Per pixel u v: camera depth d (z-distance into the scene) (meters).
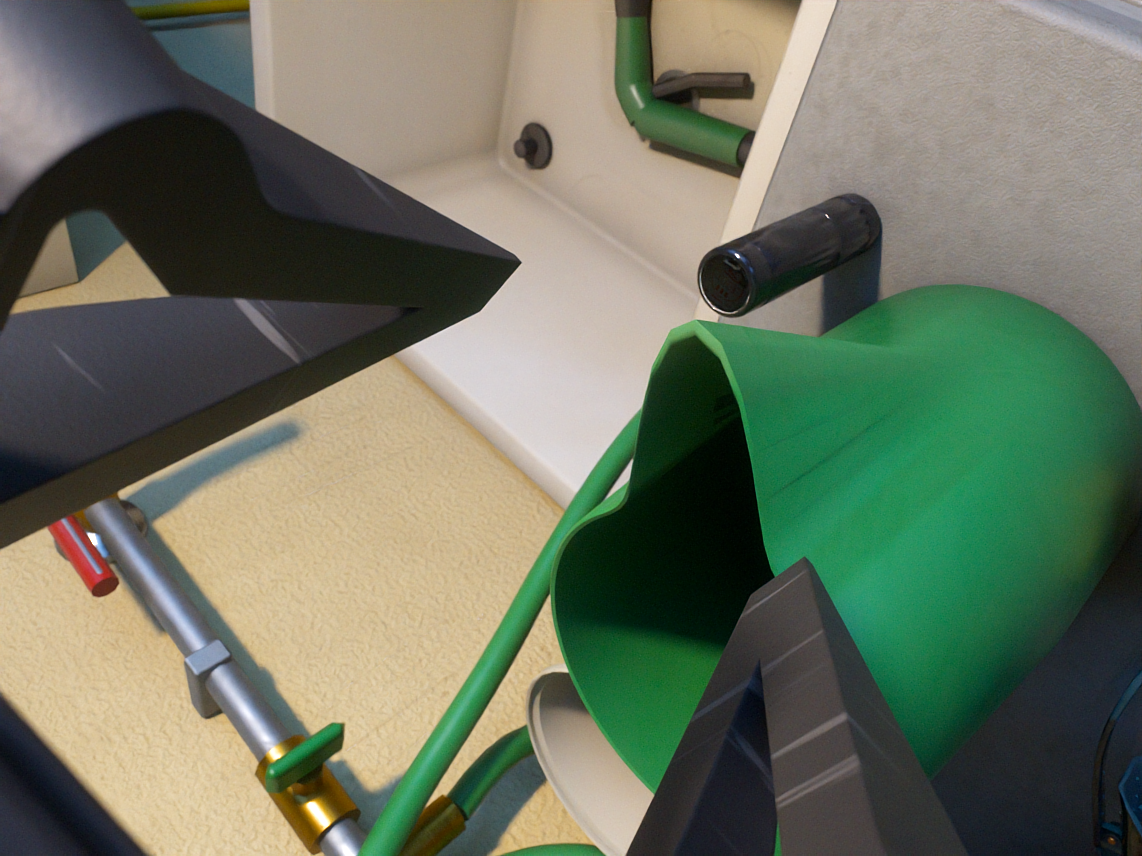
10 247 0.051
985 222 0.295
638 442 0.203
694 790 0.094
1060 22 0.260
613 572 0.279
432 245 0.093
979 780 0.387
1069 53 0.259
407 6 0.751
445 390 0.698
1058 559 0.232
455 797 0.444
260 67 0.713
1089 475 0.248
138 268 0.780
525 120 0.882
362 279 0.088
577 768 0.459
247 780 0.473
